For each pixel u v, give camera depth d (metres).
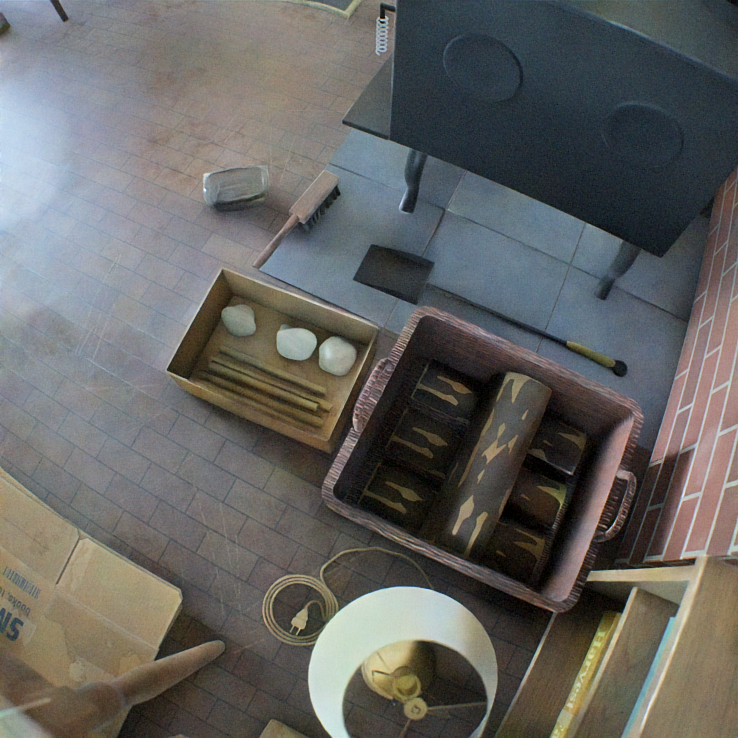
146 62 1.536
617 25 0.675
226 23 1.594
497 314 1.218
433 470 1.045
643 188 0.931
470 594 1.035
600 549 1.061
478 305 1.224
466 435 1.045
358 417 0.910
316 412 1.158
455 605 0.794
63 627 0.967
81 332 1.222
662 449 1.084
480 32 0.815
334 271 1.269
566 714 0.822
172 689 0.961
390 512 1.013
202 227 1.318
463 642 0.654
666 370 1.190
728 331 0.990
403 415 1.089
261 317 1.231
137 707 0.944
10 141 1.438
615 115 0.824
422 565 1.055
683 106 0.745
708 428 0.913
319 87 1.483
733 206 1.199
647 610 0.708
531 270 1.274
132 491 1.099
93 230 1.319
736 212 1.166
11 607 0.976
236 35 1.571
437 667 0.985
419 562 1.057
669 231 0.984
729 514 0.717
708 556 0.528
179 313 1.239
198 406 1.164
